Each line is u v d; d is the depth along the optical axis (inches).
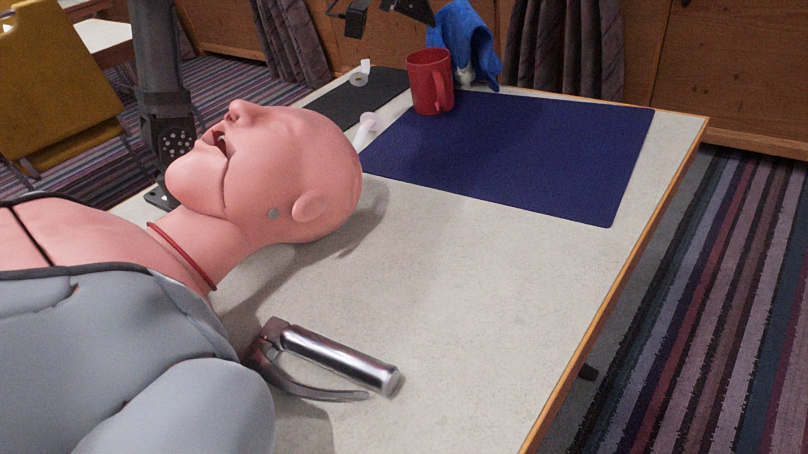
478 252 20.90
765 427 39.17
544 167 25.00
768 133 62.08
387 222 23.70
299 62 114.17
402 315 18.78
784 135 61.02
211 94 126.52
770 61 57.23
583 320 17.18
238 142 17.60
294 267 22.17
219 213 17.77
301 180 19.13
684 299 50.39
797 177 62.50
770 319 46.86
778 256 52.81
